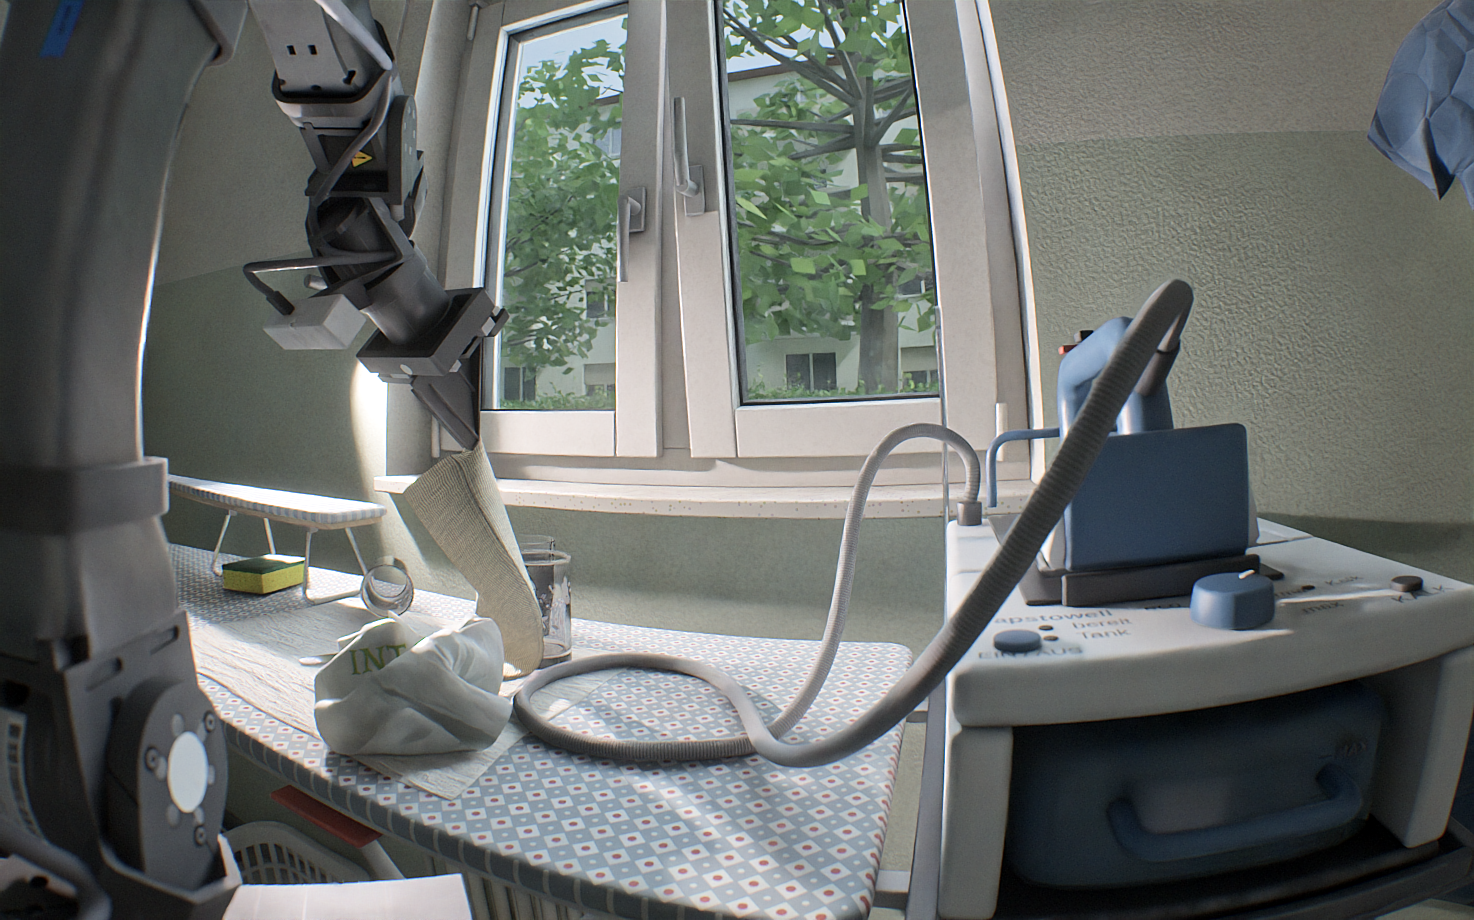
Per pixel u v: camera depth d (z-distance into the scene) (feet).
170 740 0.317
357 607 2.017
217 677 1.202
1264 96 2.248
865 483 1.704
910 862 2.161
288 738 1.014
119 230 0.366
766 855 0.826
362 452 3.281
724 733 1.292
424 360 1.347
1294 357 2.081
